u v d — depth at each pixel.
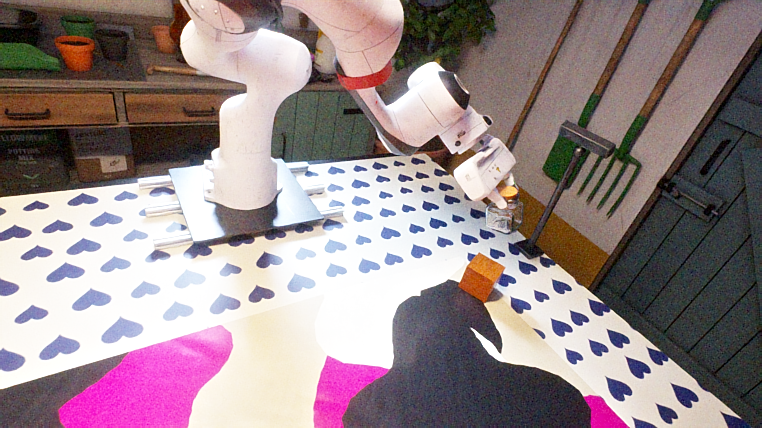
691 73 1.643
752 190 1.543
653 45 1.744
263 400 0.637
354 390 0.682
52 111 1.501
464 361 0.775
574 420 0.722
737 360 1.675
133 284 0.763
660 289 1.889
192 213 0.918
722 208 1.649
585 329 0.915
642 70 1.794
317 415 0.636
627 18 1.817
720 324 1.708
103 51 1.673
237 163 0.912
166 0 1.984
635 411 0.765
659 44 1.725
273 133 1.989
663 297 1.883
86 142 1.952
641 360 0.873
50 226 0.836
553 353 0.837
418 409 0.678
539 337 0.865
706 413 0.795
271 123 0.906
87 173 2.031
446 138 0.844
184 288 0.780
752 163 1.533
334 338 0.757
